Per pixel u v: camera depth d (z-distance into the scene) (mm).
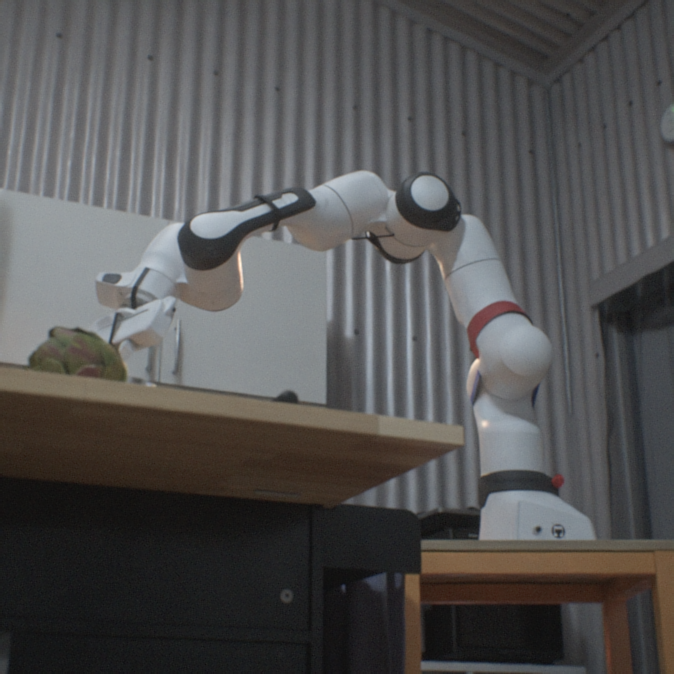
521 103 4386
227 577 1363
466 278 1955
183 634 1312
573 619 3731
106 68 3647
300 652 1374
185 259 1789
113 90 3648
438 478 3675
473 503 3709
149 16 3783
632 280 3730
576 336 4051
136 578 1316
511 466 1840
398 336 3792
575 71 4291
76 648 1266
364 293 3804
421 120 4145
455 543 1659
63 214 3072
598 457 3825
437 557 1654
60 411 1044
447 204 1928
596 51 4175
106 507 1328
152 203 3576
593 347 3952
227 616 1347
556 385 4016
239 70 3868
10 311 2923
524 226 4198
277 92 3900
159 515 1352
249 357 3170
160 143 3650
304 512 1432
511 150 4276
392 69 4153
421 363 3809
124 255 3109
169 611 1320
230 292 1848
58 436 1128
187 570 1345
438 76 4247
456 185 4122
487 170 4210
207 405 1058
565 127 4295
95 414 1054
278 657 1360
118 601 1299
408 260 2060
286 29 4025
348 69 4076
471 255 1962
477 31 4326
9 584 1255
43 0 3633
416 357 3790
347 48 4108
